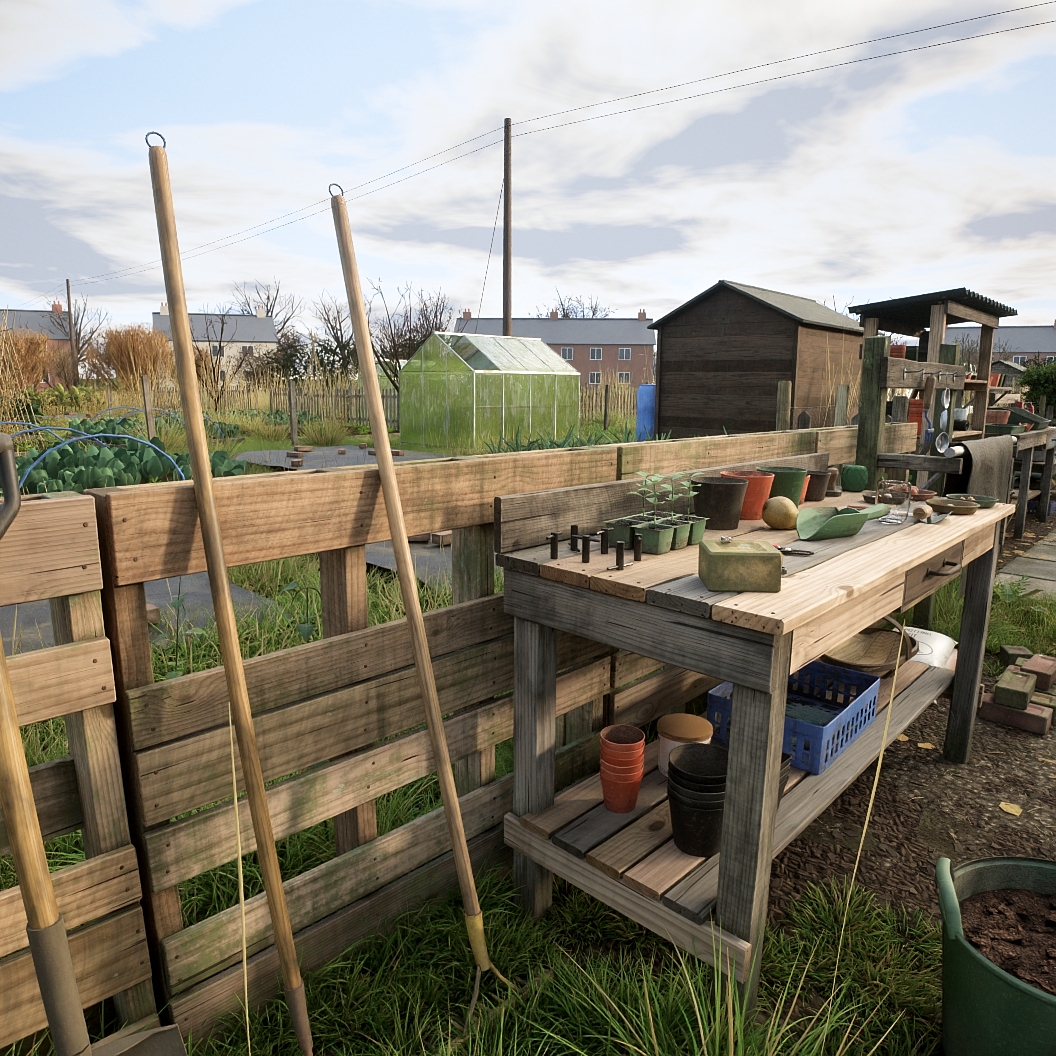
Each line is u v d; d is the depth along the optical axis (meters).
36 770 1.058
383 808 1.815
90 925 1.041
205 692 1.121
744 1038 1.243
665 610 1.191
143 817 1.076
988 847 1.795
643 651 1.234
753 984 1.230
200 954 1.164
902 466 2.459
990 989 1.047
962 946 1.084
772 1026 1.284
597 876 1.375
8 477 0.889
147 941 1.173
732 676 1.121
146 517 1.026
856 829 1.889
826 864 1.748
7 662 0.921
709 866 1.344
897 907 1.589
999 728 2.439
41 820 1.069
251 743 1.068
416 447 12.075
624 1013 1.293
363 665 1.326
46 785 1.069
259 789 1.070
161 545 1.046
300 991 1.078
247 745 1.064
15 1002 0.967
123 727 1.080
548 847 1.461
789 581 1.255
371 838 1.415
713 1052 1.162
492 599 1.537
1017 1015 1.013
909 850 1.794
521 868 1.560
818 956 1.445
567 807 1.540
